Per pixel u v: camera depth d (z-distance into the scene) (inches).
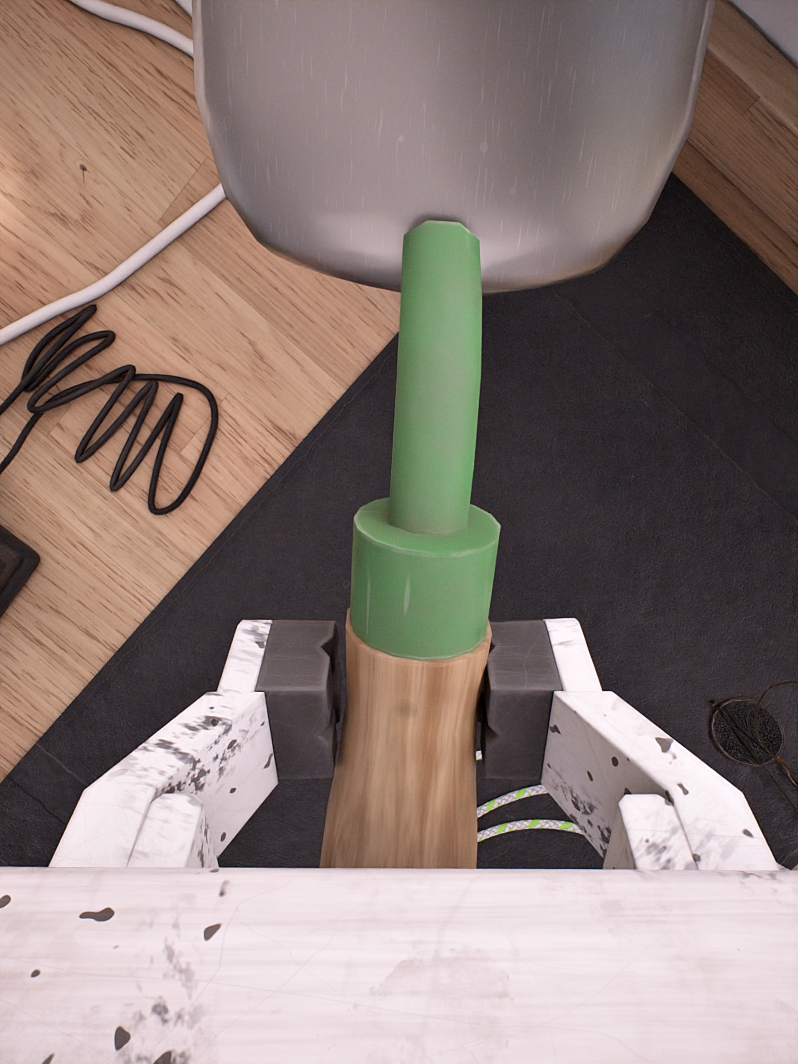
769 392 14.04
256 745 3.71
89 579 15.34
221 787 3.52
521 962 2.14
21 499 15.18
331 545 14.89
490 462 14.49
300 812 15.73
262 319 14.42
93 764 15.82
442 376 3.23
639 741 3.27
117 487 14.90
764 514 14.36
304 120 3.67
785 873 2.43
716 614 14.68
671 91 3.74
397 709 3.59
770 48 11.17
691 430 14.21
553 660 3.80
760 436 14.16
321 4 3.44
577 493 14.49
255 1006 2.05
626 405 14.21
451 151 3.55
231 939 2.21
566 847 15.53
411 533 3.42
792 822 15.19
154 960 2.17
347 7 3.42
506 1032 1.98
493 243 3.80
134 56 13.87
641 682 14.95
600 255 4.09
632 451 14.32
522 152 3.64
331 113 3.62
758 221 13.71
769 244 13.75
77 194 14.28
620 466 14.38
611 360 14.11
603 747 3.35
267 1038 1.98
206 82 3.78
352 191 3.75
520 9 3.37
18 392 14.59
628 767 3.22
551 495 14.51
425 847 3.91
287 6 3.49
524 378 14.22
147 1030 2.01
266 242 4.11
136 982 2.11
